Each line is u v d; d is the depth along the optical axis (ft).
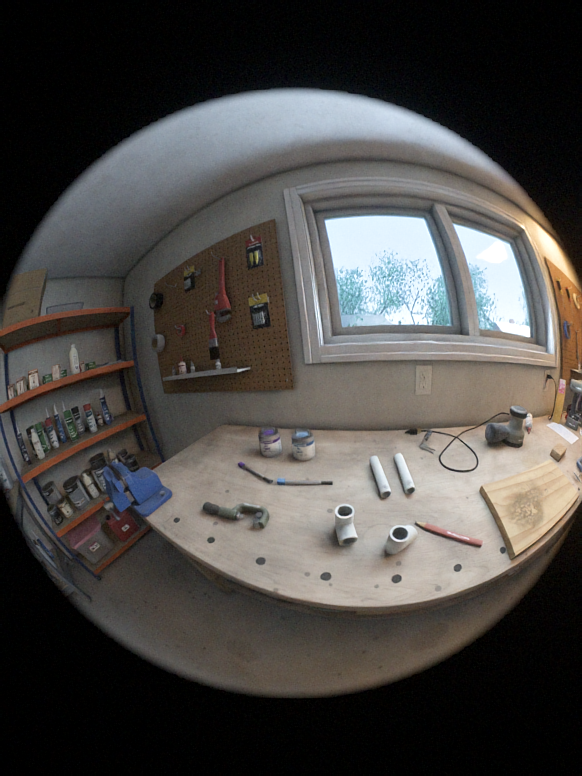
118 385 3.930
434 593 0.324
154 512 1.077
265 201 1.876
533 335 1.205
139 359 3.802
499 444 1.204
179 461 1.941
